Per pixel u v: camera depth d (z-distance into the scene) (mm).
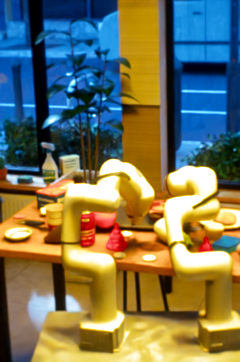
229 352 2191
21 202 4884
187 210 2263
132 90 4497
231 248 2409
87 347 2218
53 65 4357
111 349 2201
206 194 2272
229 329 2177
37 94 4882
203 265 2156
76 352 2219
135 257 2408
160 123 4497
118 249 2468
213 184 2281
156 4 4301
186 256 2166
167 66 4532
